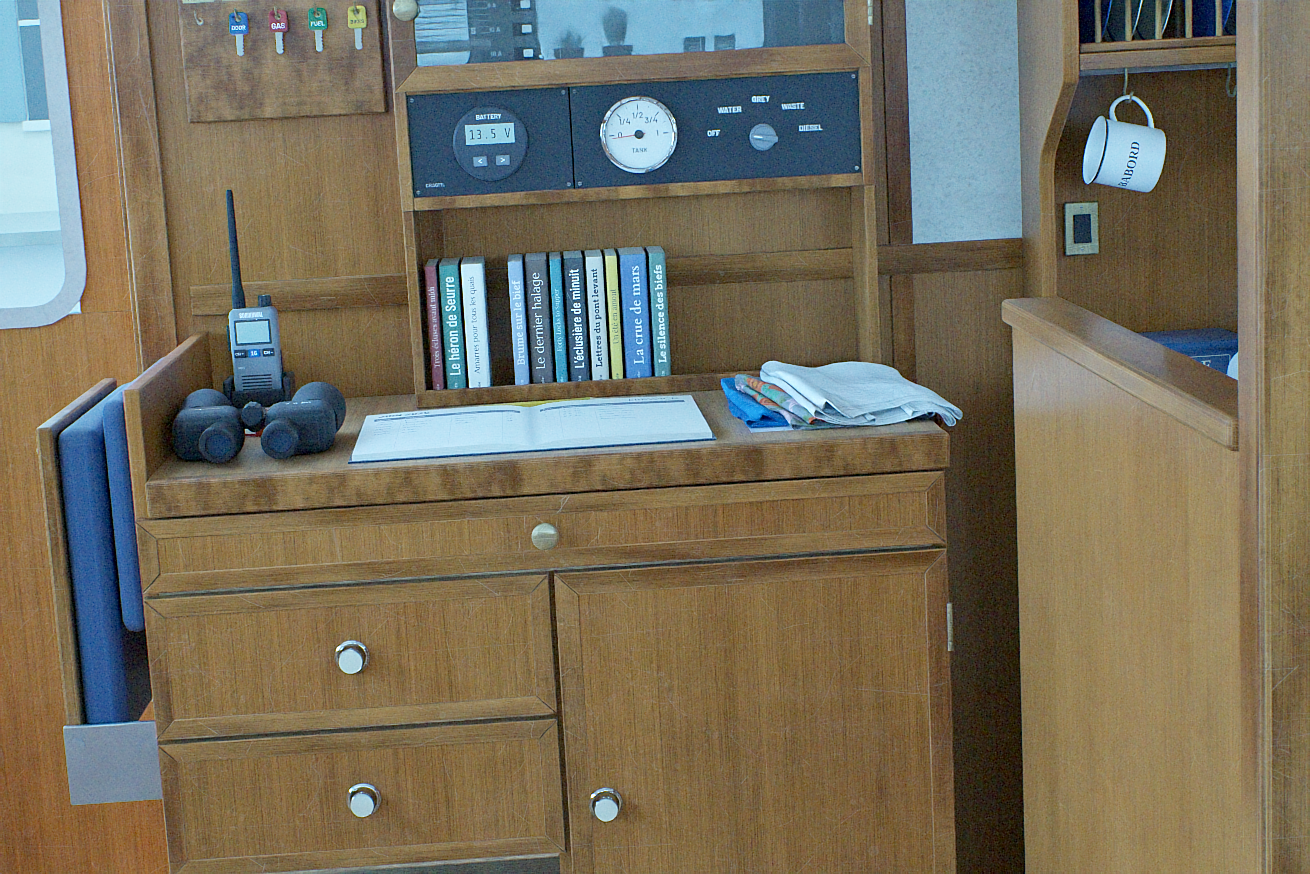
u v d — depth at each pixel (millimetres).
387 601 2395
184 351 2668
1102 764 2016
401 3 2625
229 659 2399
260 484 2363
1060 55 2617
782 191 2879
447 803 2441
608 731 2436
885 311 2914
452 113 2704
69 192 2932
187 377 2673
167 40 2804
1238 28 1476
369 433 2540
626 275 2766
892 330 2916
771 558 2416
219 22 2775
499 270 2867
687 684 2431
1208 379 1706
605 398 2763
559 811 2448
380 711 2417
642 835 2459
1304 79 1444
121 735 2440
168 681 2398
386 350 2888
